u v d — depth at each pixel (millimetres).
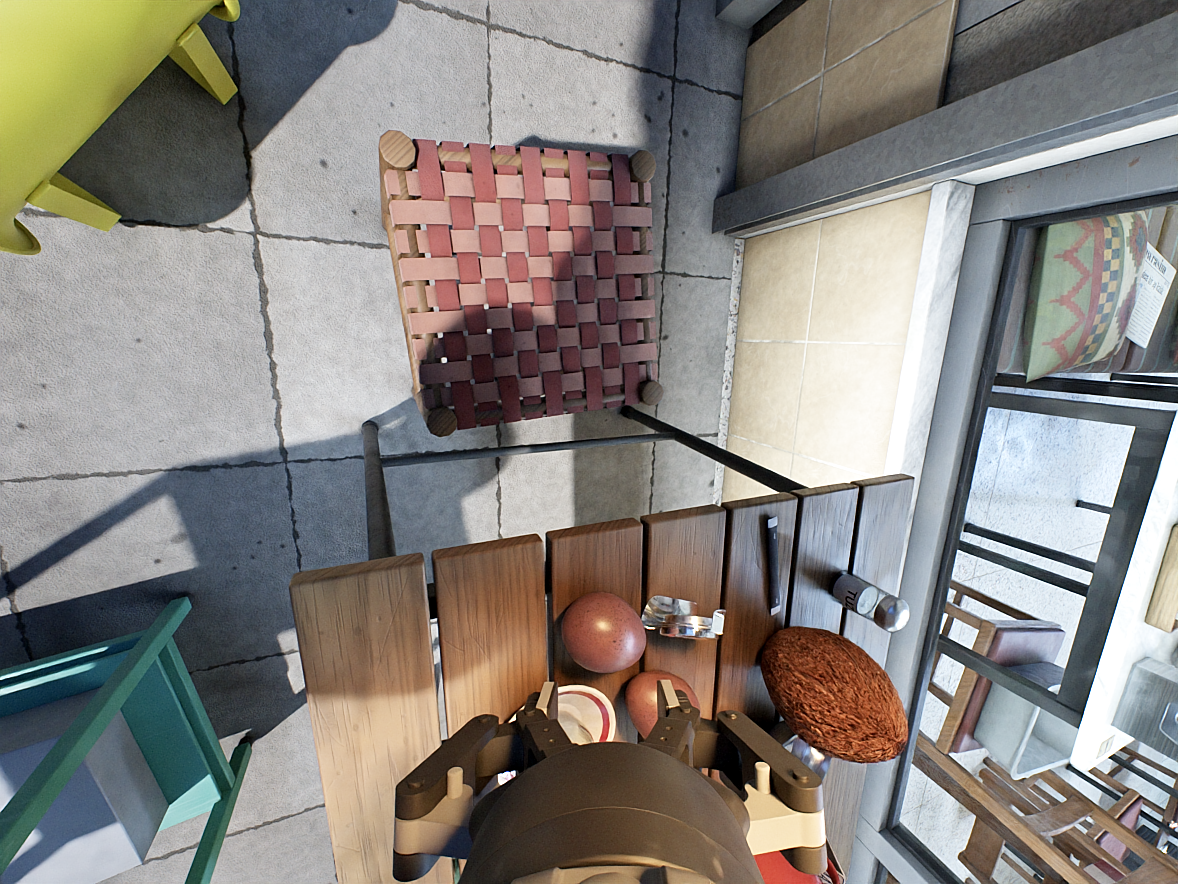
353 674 335
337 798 350
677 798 105
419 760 371
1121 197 613
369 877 376
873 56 815
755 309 1177
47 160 539
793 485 648
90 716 591
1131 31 499
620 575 410
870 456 919
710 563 450
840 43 870
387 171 517
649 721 398
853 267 925
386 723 353
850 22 849
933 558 858
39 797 493
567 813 97
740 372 1243
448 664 363
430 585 384
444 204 544
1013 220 736
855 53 845
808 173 884
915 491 873
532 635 388
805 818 145
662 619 440
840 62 873
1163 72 481
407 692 354
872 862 1020
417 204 533
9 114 478
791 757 164
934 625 887
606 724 420
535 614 385
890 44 787
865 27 825
